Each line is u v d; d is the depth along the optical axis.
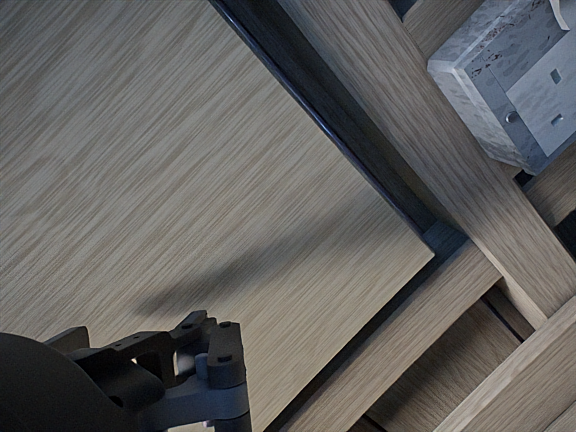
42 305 0.270
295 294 0.317
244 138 0.272
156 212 0.271
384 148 0.343
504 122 0.286
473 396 0.409
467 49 0.277
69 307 0.275
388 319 0.371
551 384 0.414
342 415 0.386
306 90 0.335
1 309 0.264
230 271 0.297
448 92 0.303
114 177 0.258
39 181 0.249
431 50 0.302
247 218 0.289
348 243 0.316
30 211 0.252
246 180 0.281
